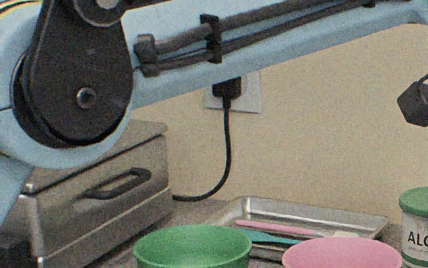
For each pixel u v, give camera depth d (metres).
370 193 1.220
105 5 0.340
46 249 0.948
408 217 1.052
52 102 0.352
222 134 1.260
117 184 1.055
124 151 1.070
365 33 0.506
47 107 0.351
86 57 0.357
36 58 0.343
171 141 1.290
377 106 1.172
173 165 1.304
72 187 0.974
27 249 0.942
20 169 0.405
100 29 0.358
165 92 0.419
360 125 1.189
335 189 1.235
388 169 1.199
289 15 0.450
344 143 1.205
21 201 0.921
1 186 0.401
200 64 0.420
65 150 0.378
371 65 1.154
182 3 0.415
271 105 1.220
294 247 0.959
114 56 0.365
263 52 0.446
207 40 0.417
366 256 0.988
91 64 0.359
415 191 1.094
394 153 1.188
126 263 1.064
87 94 0.362
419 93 0.657
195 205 1.254
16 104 0.355
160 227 1.174
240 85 1.205
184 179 1.307
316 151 1.223
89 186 1.003
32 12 0.353
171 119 1.277
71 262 0.992
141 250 0.966
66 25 0.347
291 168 1.244
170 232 1.003
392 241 1.148
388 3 0.498
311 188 1.246
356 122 1.189
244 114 1.237
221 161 1.276
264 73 1.206
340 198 1.237
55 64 0.348
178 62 0.404
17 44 0.350
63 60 0.350
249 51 0.438
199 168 1.292
